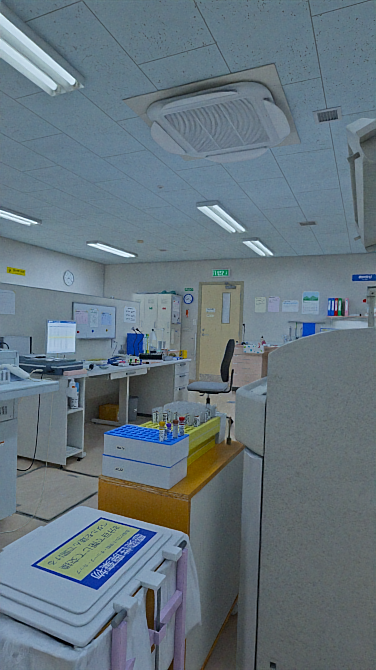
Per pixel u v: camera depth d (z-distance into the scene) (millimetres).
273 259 7522
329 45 1952
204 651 1239
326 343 1040
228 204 4475
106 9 1776
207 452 1436
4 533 2088
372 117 2586
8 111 2661
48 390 1958
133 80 2281
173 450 1099
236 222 5150
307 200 4251
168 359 4732
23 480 2800
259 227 5424
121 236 6243
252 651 1130
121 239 6458
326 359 1041
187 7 1750
